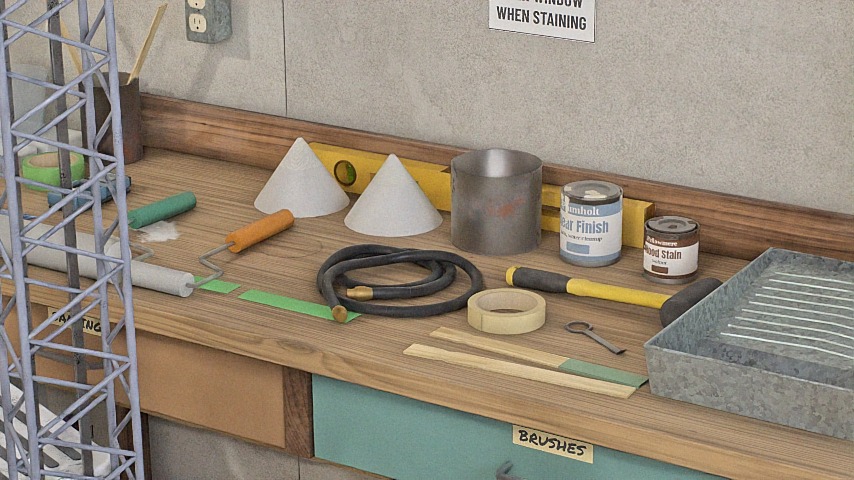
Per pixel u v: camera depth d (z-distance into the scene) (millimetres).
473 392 2322
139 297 2613
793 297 2478
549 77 2836
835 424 2173
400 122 3006
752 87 2666
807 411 2186
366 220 2853
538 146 2882
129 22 3247
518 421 2299
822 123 2626
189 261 2743
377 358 2408
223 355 2574
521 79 2863
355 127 3056
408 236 2835
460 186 2745
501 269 2701
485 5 2859
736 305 2471
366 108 3033
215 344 2529
